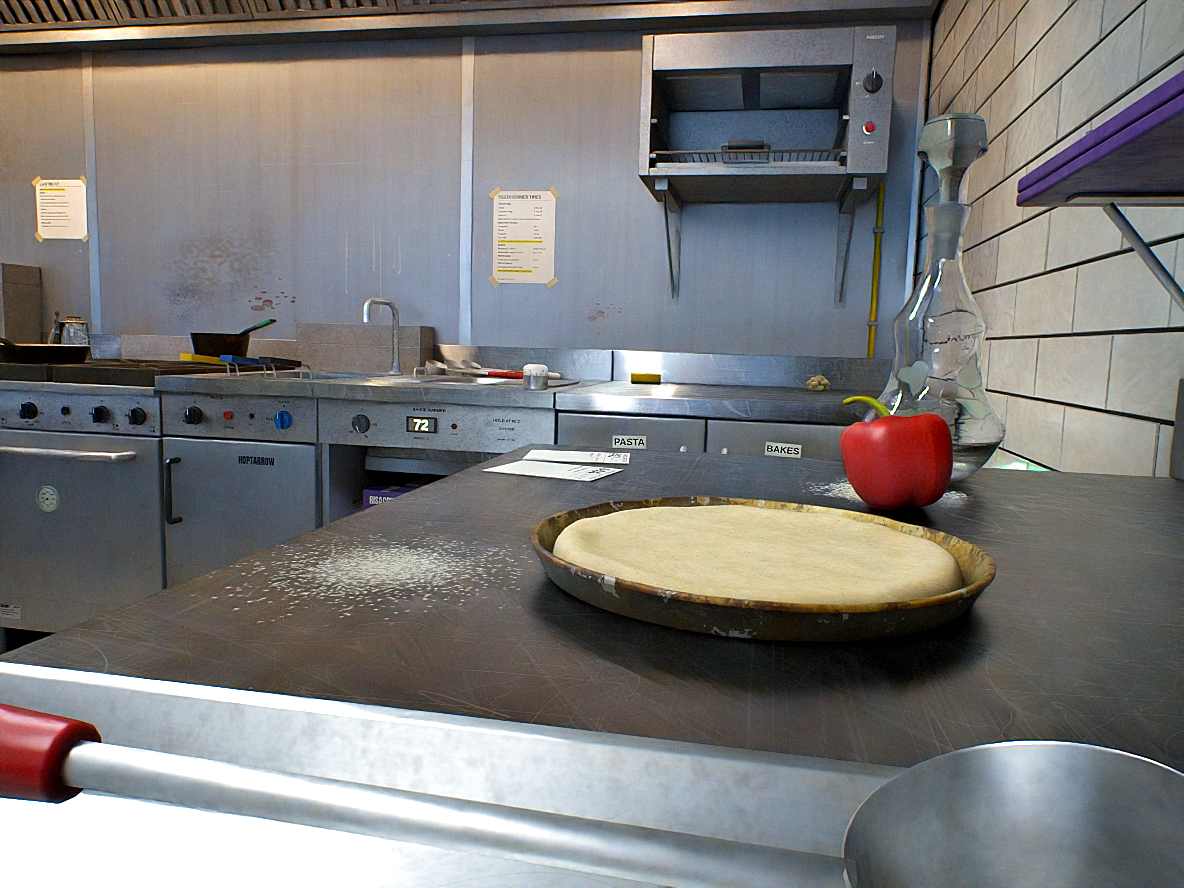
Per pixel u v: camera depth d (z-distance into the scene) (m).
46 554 2.333
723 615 0.331
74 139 3.055
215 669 0.289
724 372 2.685
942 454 0.594
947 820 0.152
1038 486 0.761
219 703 0.208
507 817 0.141
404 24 2.684
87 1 2.999
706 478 0.748
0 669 0.222
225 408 2.190
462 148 2.785
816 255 2.612
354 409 2.122
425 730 0.198
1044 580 0.439
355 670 0.292
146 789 0.151
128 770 0.152
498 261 2.804
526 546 0.478
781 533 0.473
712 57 2.194
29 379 2.308
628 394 2.012
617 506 0.523
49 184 3.092
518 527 0.526
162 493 2.258
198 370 2.383
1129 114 0.556
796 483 0.736
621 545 0.433
